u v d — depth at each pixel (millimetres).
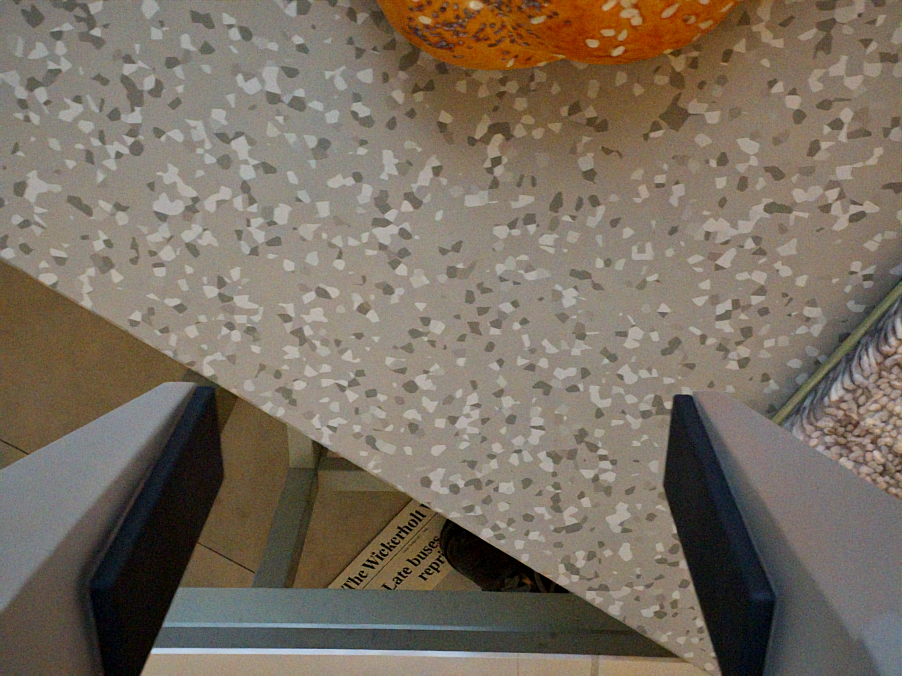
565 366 199
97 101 177
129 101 177
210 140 180
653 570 221
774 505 78
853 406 190
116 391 1245
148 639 85
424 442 207
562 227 186
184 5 170
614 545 218
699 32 154
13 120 179
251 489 1307
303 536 975
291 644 434
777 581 76
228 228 187
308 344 198
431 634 440
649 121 177
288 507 987
